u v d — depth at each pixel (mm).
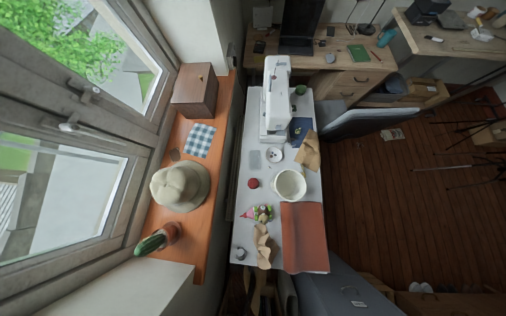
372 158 1386
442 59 1221
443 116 1492
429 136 1423
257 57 953
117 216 415
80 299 277
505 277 967
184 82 551
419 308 723
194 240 479
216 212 680
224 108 662
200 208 515
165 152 603
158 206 526
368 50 919
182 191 422
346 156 1411
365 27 970
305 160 672
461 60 1200
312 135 708
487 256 1029
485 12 796
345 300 610
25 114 226
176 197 411
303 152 685
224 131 621
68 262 294
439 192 1232
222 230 842
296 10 848
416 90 1213
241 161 695
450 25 769
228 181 937
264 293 1008
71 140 298
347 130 768
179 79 559
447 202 1198
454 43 747
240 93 1221
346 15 999
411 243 1115
